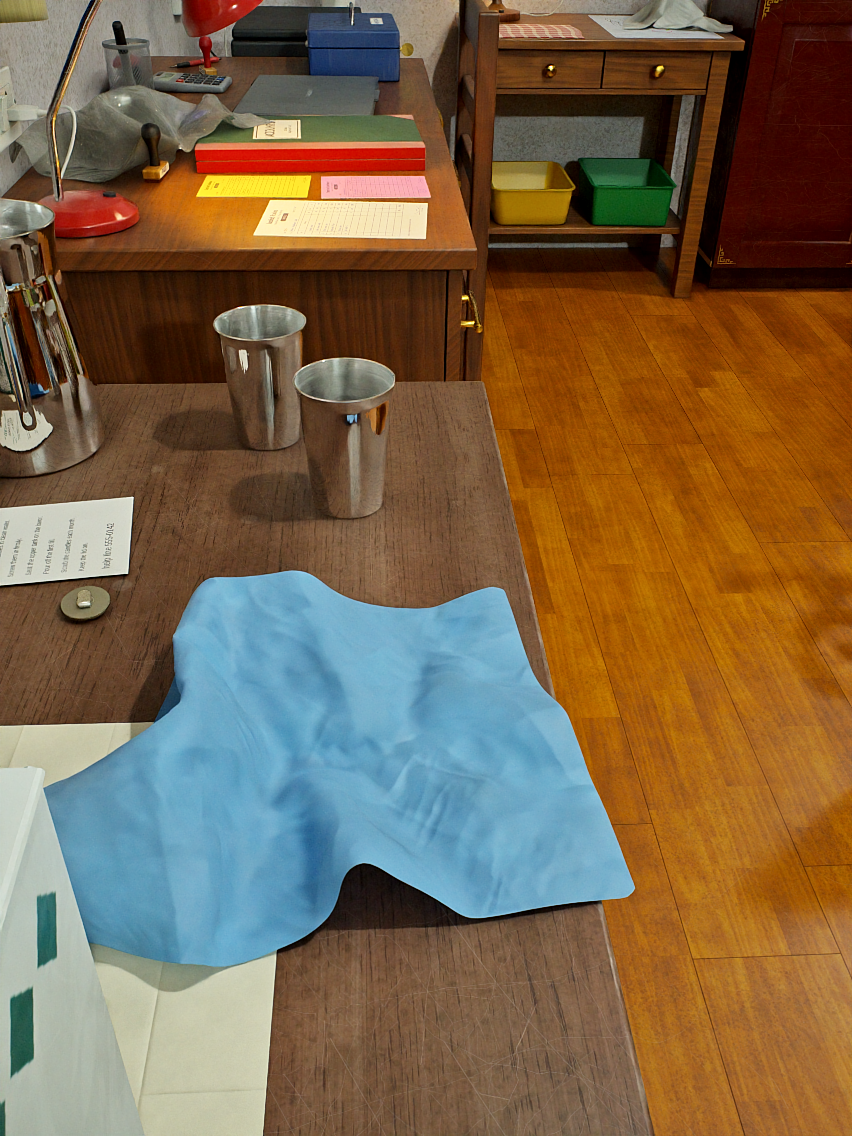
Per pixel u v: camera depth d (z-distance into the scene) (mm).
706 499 2203
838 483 2267
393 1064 439
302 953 482
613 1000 465
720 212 3078
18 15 1005
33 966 152
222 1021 453
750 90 2864
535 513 2147
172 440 887
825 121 2924
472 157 1793
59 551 746
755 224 3088
